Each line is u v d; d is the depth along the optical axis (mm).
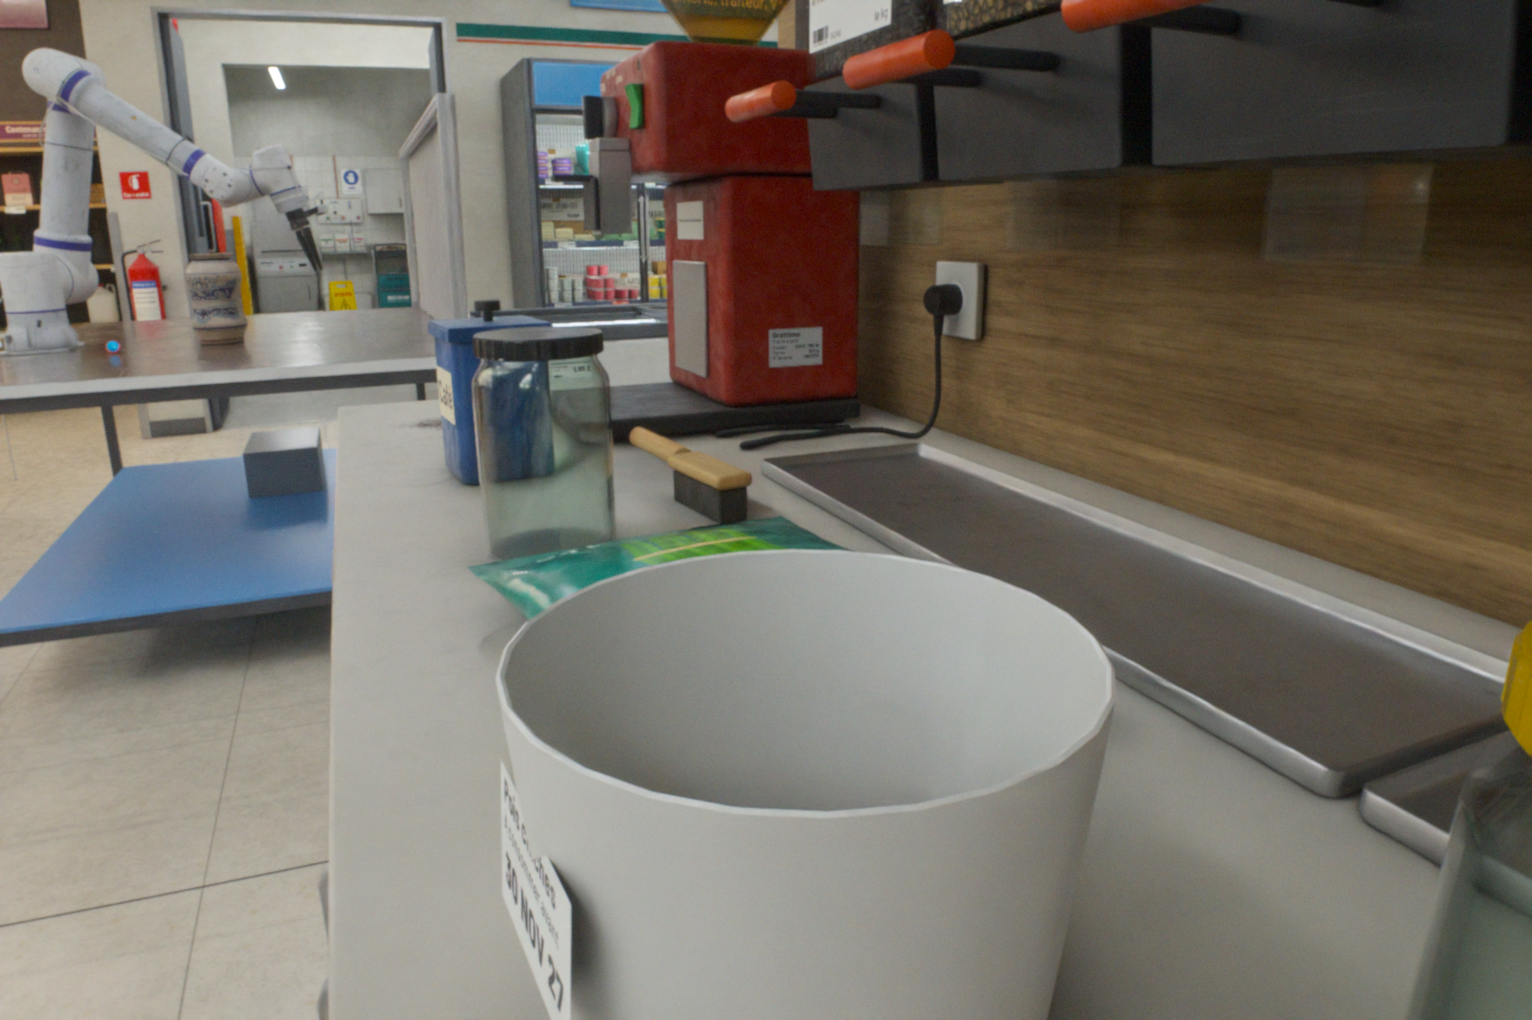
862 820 191
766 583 346
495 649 580
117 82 5155
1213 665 543
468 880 372
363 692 526
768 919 199
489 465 949
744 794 360
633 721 331
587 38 6051
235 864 1798
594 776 204
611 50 6127
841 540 779
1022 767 307
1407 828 379
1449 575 635
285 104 12844
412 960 329
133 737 2255
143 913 1656
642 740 335
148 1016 1428
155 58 5197
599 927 220
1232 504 800
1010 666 311
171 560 2792
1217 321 793
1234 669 538
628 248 6370
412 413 1333
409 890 366
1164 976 319
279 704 2426
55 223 2875
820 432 1113
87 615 2382
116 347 2743
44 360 2624
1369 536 687
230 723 2328
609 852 209
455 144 2447
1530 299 568
